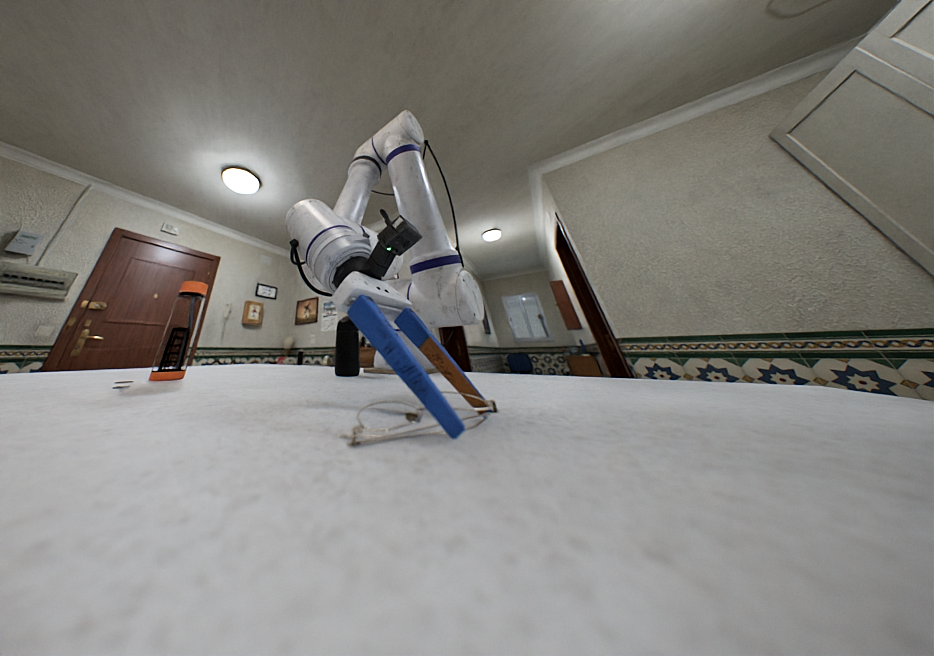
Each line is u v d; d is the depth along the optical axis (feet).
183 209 9.080
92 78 4.758
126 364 7.007
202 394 1.172
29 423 0.696
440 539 0.251
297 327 11.457
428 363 2.184
